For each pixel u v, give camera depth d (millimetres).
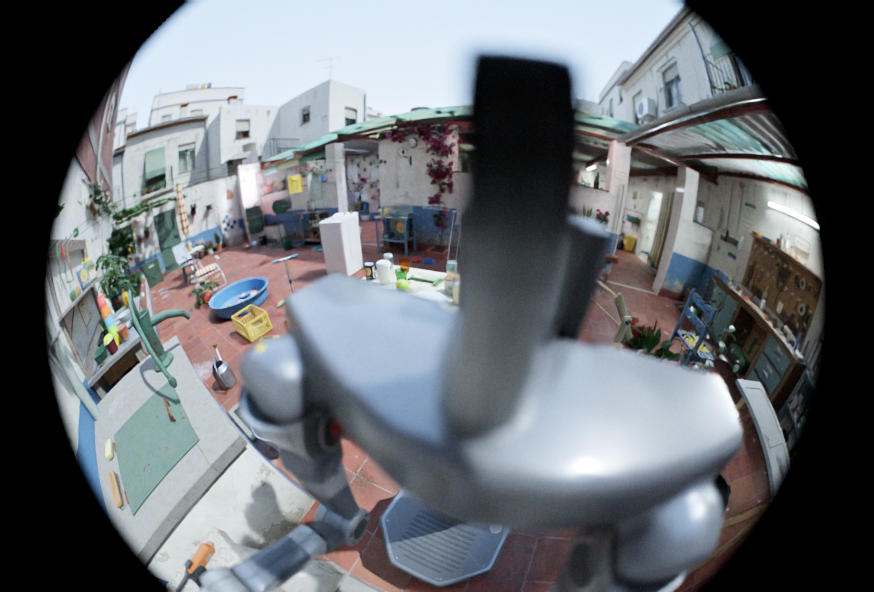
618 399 123
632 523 75
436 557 512
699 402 97
